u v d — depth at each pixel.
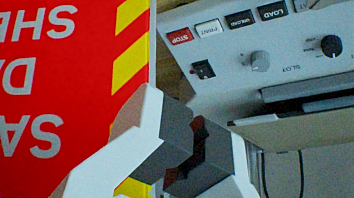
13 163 0.189
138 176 0.077
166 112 0.073
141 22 0.218
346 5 0.243
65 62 0.210
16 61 0.213
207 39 0.304
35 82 0.206
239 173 0.075
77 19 0.222
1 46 0.218
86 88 0.203
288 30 0.276
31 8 0.228
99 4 0.225
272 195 0.773
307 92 0.316
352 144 0.708
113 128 0.081
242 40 0.296
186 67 0.339
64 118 0.197
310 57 0.294
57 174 0.185
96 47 0.213
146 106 0.070
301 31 0.274
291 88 0.324
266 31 0.283
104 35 0.216
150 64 0.265
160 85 0.524
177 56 0.329
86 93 0.202
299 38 0.280
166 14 0.301
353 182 0.683
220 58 0.319
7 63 0.213
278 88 0.331
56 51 0.214
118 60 0.209
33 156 0.190
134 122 0.068
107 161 0.053
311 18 0.261
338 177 0.704
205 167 0.073
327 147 0.738
